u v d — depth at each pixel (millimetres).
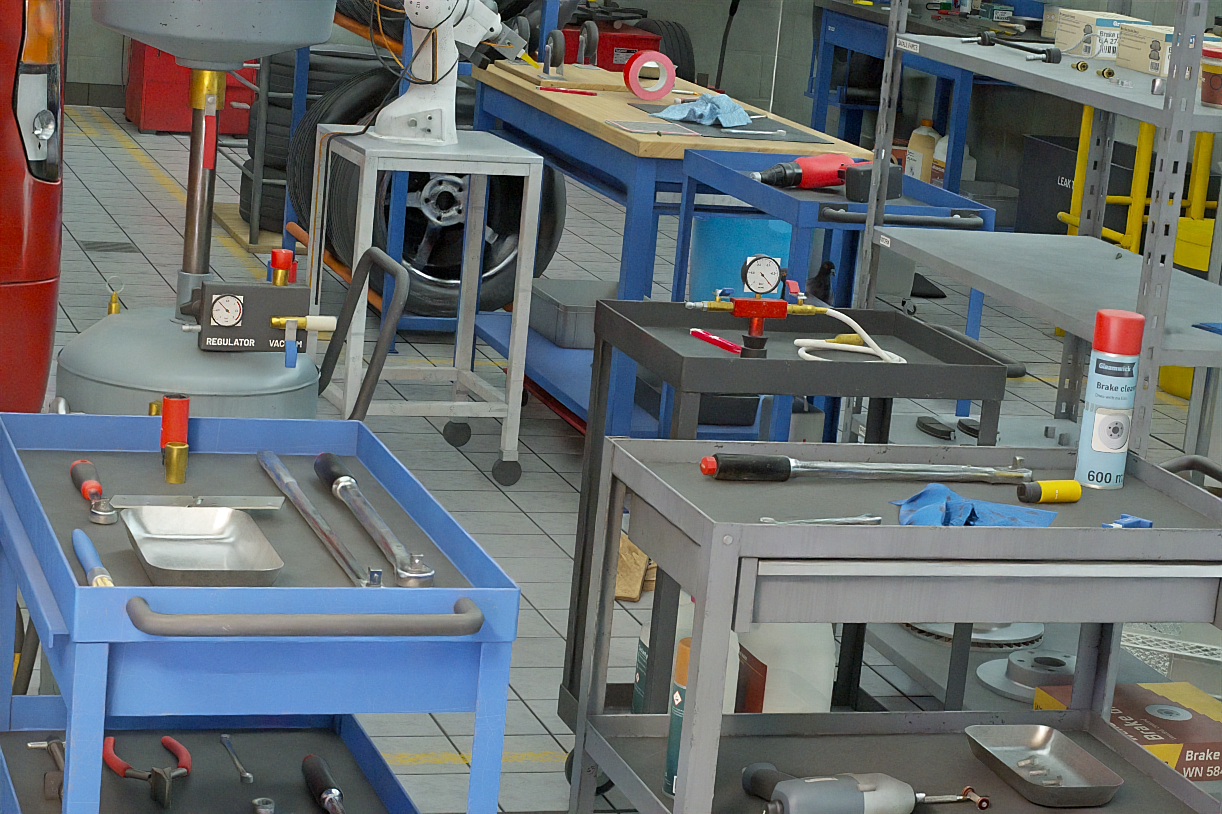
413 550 3204
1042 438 5724
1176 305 5097
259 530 3072
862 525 3451
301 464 3541
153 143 12461
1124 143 10930
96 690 2826
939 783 3816
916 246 5491
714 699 3441
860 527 3450
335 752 3593
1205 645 6256
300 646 2918
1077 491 3790
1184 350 4667
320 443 3595
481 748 2965
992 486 3851
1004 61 5215
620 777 3697
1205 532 3598
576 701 4888
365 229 6799
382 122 6950
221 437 3555
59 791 3316
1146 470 3956
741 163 6689
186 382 4263
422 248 8783
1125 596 3615
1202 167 9415
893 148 12166
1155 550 3582
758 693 4777
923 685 5404
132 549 3100
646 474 3629
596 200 12039
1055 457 3985
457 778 5010
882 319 5002
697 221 9424
